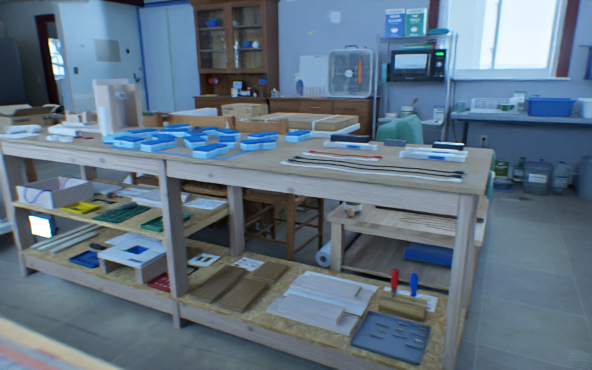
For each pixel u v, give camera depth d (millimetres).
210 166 1655
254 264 2255
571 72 4072
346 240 2790
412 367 1466
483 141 4583
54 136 2126
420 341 1589
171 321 2046
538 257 2669
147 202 2282
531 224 3224
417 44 4257
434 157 1530
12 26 7831
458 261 1282
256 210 2956
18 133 2338
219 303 1841
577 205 3643
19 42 7854
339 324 1688
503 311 2088
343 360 1591
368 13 4814
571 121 3641
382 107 5010
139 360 1774
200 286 1988
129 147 1855
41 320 2069
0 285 2415
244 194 2538
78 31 5541
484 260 2639
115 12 6015
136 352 1824
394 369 1497
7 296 2296
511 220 3313
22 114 2924
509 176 4544
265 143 1775
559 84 4141
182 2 5924
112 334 1951
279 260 2299
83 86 5699
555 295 2226
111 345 1873
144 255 2129
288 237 2416
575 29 3959
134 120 2425
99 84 2261
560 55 4070
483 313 2074
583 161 3784
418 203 1305
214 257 2317
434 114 4543
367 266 2278
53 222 2775
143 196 2334
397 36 4321
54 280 2464
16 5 7629
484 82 4442
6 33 7966
